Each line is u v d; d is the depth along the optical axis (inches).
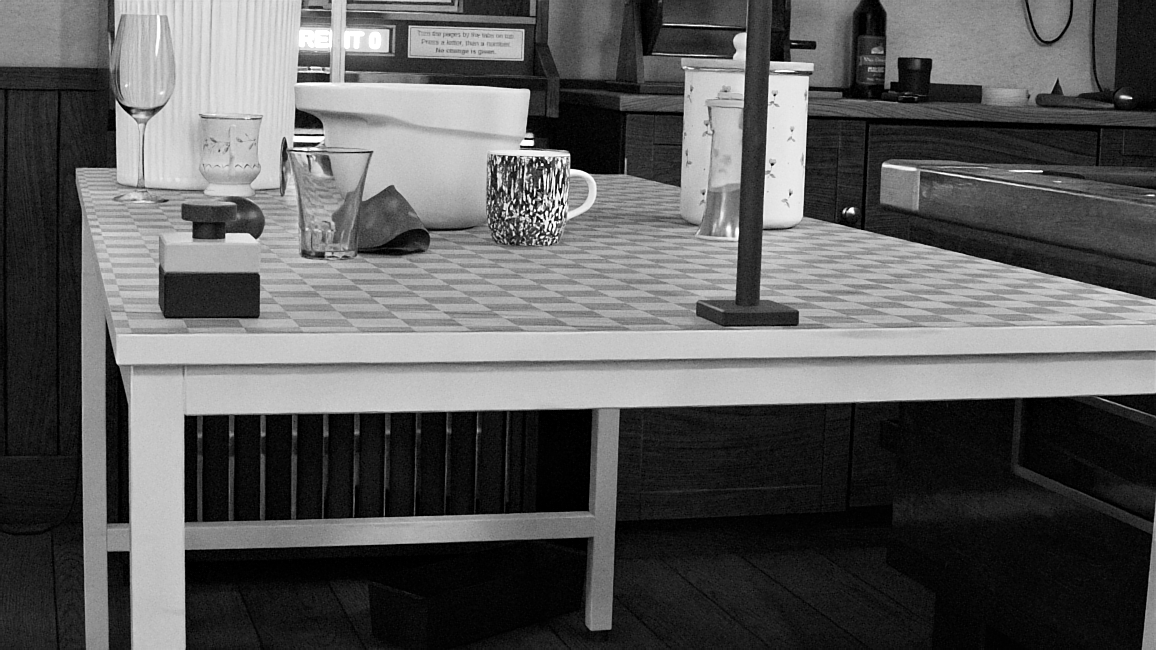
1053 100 151.75
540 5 132.65
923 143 143.83
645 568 141.29
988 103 150.10
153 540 50.05
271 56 97.88
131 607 50.78
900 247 79.21
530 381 52.47
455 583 127.59
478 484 134.46
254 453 130.15
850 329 54.57
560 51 154.78
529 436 135.13
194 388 49.92
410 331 51.00
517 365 52.32
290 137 100.59
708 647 122.39
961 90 158.09
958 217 91.89
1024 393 56.84
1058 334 56.49
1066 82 168.26
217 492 129.71
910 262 73.27
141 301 54.94
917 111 142.57
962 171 92.98
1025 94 149.80
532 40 132.77
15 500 145.91
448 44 131.10
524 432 135.30
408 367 51.47
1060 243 82.63
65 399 146.63
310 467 131.38
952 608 97.88
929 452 97.29
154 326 50.19
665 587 136.30
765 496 143.40
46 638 117.99
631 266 68.63
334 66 113.79
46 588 129.05
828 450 144.45
